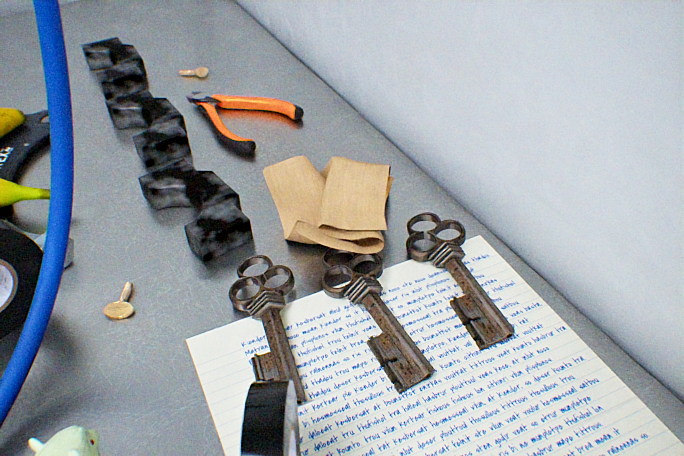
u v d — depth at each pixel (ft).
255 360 1.335
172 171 1.803
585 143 1.278
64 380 1.352
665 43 1.043
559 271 1.490
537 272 1.569
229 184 1.868
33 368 1.380
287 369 1.309
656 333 1.279
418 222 1.704
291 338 1.414
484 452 1.189
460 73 1.579
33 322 1.269
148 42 2.654
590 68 1.202
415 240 1.621
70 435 1.090
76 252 1.663
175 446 1.224
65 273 1.604
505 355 1.357
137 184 1.885
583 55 1.206
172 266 1.609
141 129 2.124
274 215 1.750
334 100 2.225
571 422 1.230
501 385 1.300
